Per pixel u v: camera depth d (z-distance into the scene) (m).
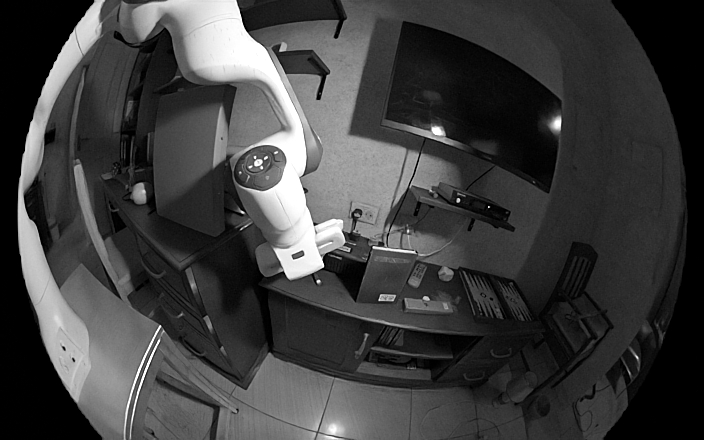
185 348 0.530
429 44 0.415
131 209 0.297
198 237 0.328
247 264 0.519
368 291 0.536
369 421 0.487
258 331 0.646
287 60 0.539
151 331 0.148
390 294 0.550
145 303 0.583
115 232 0.460
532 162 0.462
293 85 0.728
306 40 0.638
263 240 0.596
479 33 0.470
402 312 0.539
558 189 0.616
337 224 0.391
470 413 0.460
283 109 0.258
